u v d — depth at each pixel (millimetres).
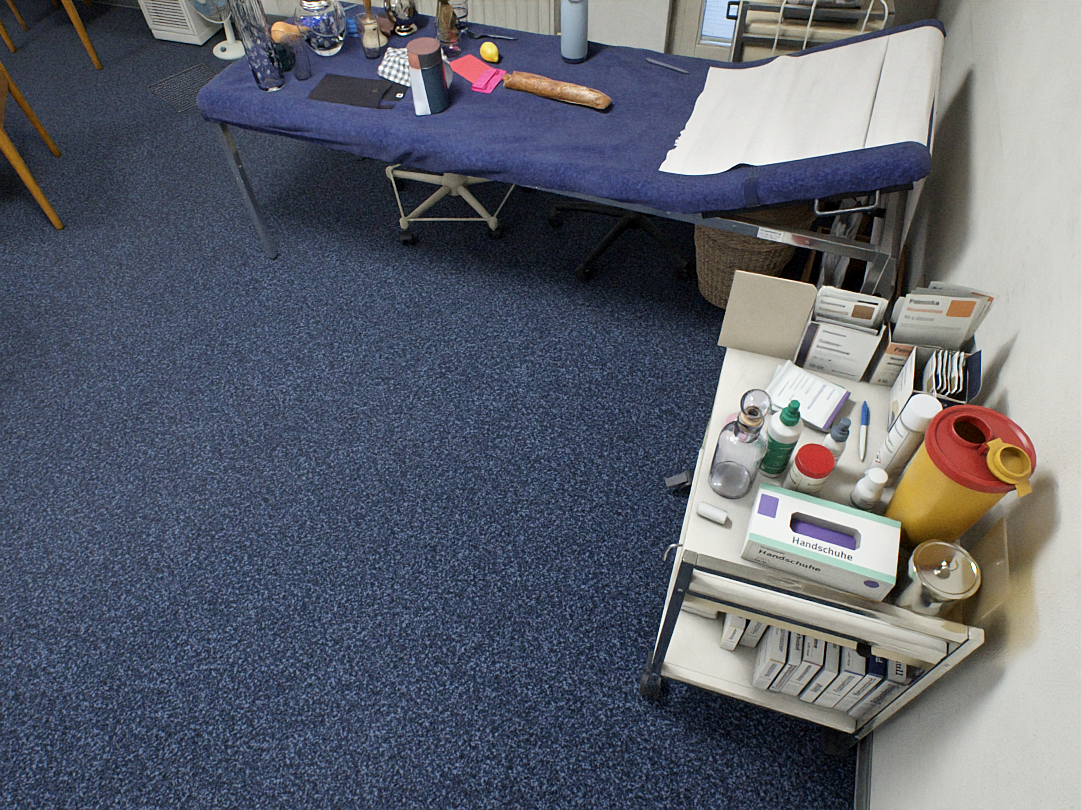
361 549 1984
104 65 3613
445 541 1992
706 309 2497
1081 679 911
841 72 1936
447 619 1859
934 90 1748
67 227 2853
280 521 2042
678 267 2547
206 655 1819
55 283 2660
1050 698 968
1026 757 991
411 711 1726
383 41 2341
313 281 2631
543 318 2491
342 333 2472
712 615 1611
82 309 2574
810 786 1609
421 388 2319
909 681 1256
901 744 1438
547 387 2308
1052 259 1278
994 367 1422
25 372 2402
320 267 2676
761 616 1269
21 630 1870
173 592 1922
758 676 1485
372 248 2732
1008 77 1759
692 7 3190
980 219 1716
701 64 2225
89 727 1722
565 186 1946
